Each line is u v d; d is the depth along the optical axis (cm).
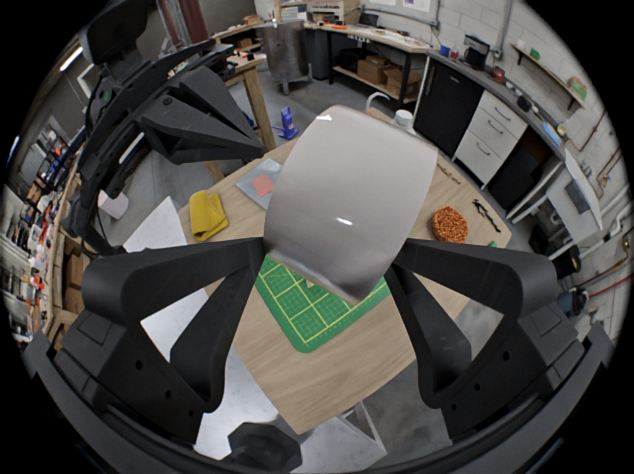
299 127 185.5
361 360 33.4
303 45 164.4
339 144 6.9
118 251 43.1
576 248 78.1
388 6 112.0
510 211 131.4
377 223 6.6
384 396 95.5
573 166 60.2
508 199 127.2
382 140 6.9
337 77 234.3
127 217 162.2
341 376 32.5
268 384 32.3
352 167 6.7
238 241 7.5
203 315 6.2
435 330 5.7
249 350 35.1
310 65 205.4
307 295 38.7
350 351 34.3
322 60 200.2
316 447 35.7
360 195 6.6
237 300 7.1
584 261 74.7
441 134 152.7
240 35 306.1
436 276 5.1
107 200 136.8
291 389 31.9
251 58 91.2
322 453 34.7
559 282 101.6
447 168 49.5
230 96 9.6
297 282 39.8
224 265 6.2
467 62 89.6
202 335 5.6
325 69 215.1
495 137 102.6
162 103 7.7
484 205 44.2
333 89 217.3
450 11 69.3
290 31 139.4
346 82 225.9
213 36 252.9
